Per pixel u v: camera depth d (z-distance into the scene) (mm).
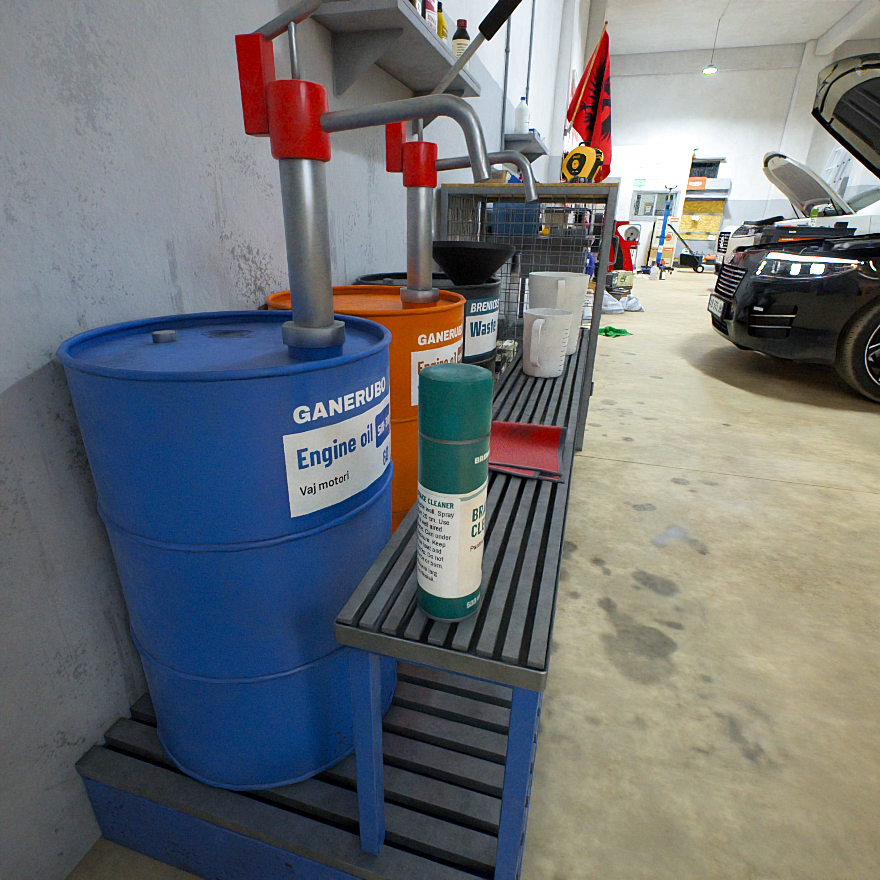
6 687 654
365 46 1181
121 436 538
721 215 13207
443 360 981
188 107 817
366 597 529
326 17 1098
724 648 1225
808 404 2972
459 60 851
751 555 1579
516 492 740
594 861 809
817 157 12311
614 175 12499
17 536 644
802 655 1209
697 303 6983
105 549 771
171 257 822
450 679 917
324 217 588
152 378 497
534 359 1247
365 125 539
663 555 1571
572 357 1516
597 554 1570
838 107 3522
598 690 1108
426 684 920
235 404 521
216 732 691
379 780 618
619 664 1175
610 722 1037
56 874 760
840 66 3075
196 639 630
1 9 557
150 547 588
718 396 3086
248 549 584
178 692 680
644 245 12859
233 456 540
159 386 504
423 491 456
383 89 1483
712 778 934
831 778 938
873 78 2990
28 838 709
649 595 1398
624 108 13024
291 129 535
